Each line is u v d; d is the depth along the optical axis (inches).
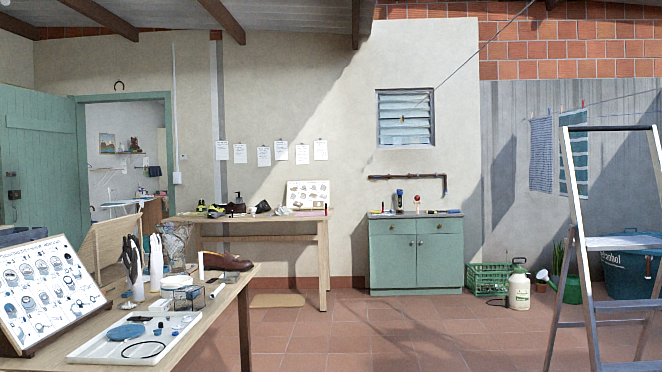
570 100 168.30
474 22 168.59
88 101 177.37
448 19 169.00
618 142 168.18
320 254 147.25
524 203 171.13
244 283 74.64
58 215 163.63
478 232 172.54
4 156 137.06
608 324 76.89
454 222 159.88
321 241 147.01
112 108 240.47
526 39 169.09
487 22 169.54
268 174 175.31
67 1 128.84
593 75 168.57
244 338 82.12
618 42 167.40
